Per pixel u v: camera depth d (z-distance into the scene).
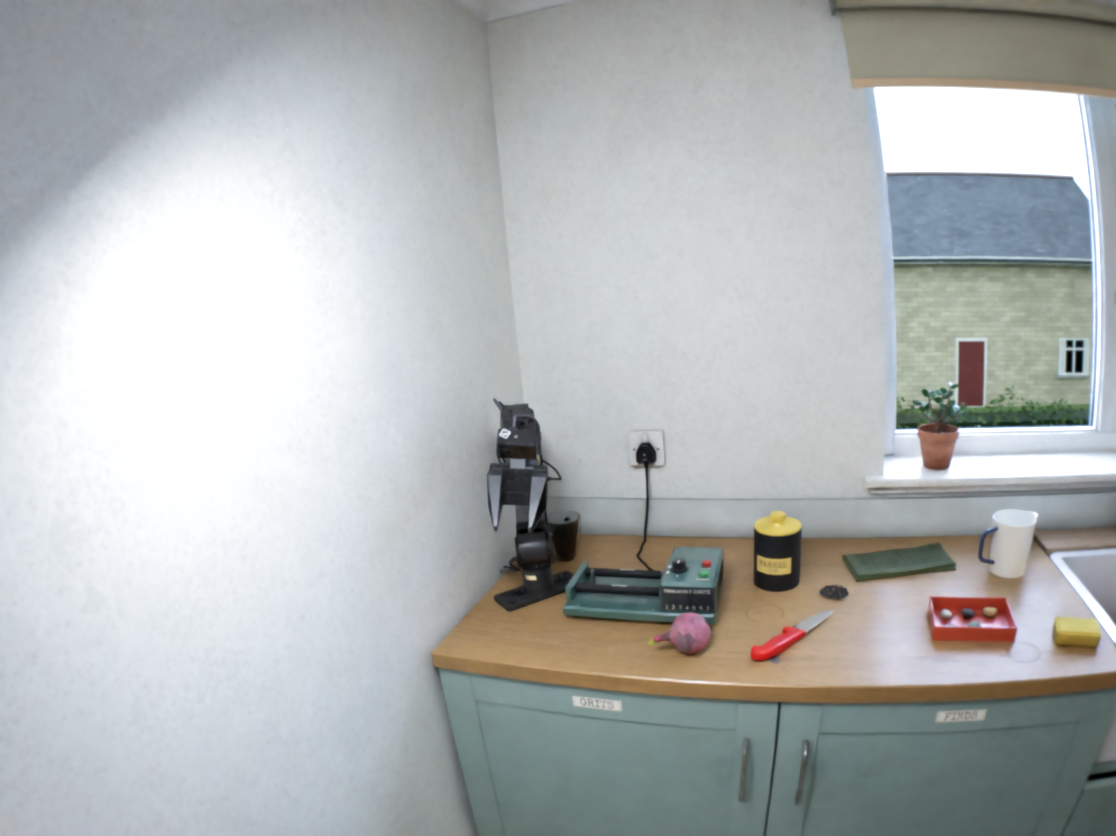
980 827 0.880
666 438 1.557
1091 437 1.317
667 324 1.488
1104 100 1.088
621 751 1.085
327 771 0.870
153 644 0.608
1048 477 1.221
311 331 0.897
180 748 0.619
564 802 1.166
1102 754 0.796
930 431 1.434
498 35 1.434
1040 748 0.812
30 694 0.447
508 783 1.202
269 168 0.793
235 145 0.727
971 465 1.369
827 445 1.428
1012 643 0.891
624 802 1.116
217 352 0.725
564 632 1.186
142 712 0.577
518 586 1.398
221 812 0.659
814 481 1.458
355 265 0.994
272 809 0.746
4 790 0.391
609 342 1.546
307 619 0.868
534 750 1.152
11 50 0.399
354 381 0.997
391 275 1.094
